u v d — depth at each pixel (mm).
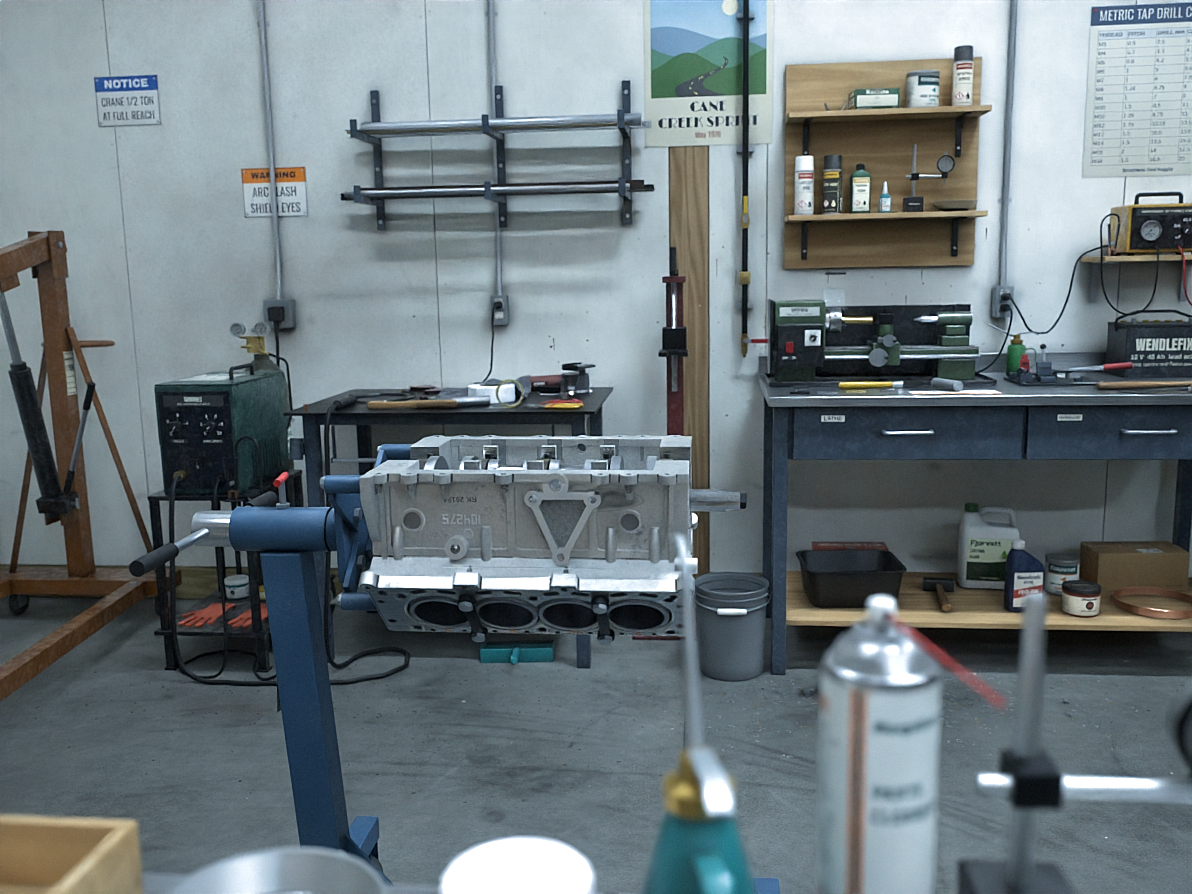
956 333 3507
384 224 3935
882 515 3937
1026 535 3892
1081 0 3573
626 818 2527
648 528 1533
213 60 3923
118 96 3983
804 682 3325
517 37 3792
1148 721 2996
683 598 627
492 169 3880
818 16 3671
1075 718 3025
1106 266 3706
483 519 1557
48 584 4014
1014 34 3595
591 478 1512
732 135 3766
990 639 3668
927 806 591
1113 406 3126
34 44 3986
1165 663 3420
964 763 2768
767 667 3455
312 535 1713
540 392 3769
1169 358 3490
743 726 3017
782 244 3813
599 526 1540
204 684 3409
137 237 4069
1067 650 3551
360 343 4044
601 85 3788
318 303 4035
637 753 2863
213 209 4018
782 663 3378
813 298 3833
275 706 3224
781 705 3155
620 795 2637
